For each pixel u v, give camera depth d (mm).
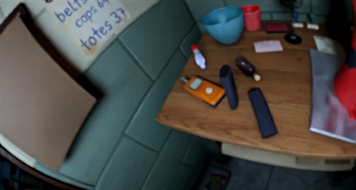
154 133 536
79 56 288
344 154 92
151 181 537
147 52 473
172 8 548
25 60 140
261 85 330
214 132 322
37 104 174
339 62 184
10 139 103
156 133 545
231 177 875
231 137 292
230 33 427
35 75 167
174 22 569
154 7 467
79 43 280
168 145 614
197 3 609
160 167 581
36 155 159
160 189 591
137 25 422
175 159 670
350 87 109
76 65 285
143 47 456
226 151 826
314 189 410
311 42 296
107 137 374
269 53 377
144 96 485
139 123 474
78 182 278
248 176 812
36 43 156
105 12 319
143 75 471
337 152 112
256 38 452
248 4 484
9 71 107
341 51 191
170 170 644
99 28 318
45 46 204
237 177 851
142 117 483
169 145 620
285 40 369
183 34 630
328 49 235
